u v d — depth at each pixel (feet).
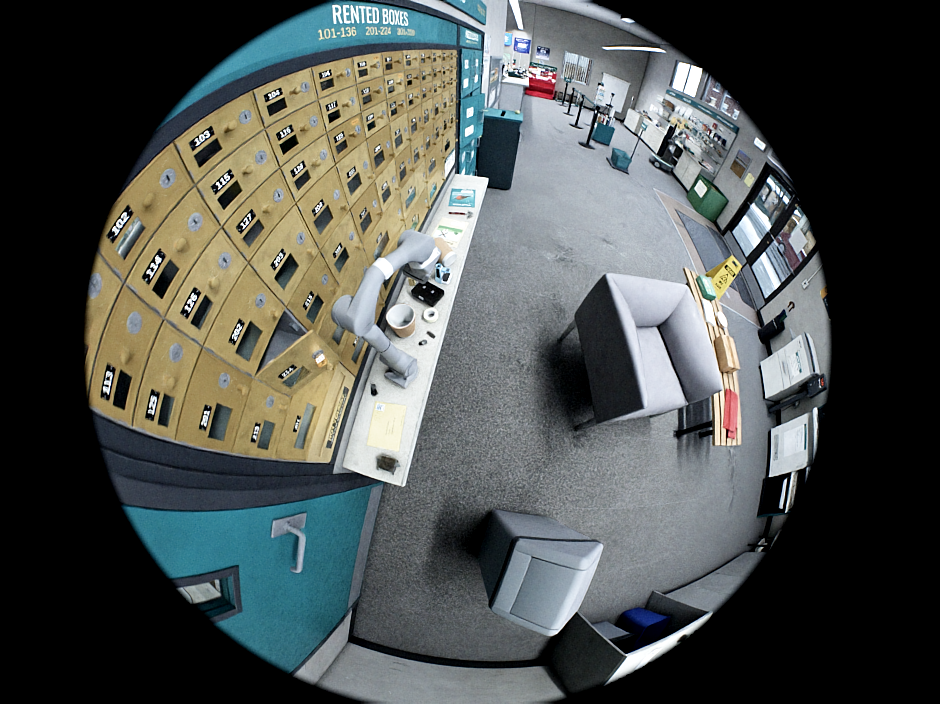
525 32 11.188
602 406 3.849
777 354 4.333
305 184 1.198
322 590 1.875
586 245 7.248
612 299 3.548
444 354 5.637
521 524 3.234
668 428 4.853
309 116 0.917
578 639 2.158
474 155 6.435
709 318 4.426
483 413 5.115
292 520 1.521
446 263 3.623
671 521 3.800
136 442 0.354
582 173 9.586
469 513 4.273
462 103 3.534
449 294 3.518
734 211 7.361
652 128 12.751
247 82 0.372
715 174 8.046
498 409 5.151
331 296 1.908
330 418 2.265
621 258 7.115
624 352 3.273
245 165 0.711
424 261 1.952
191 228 0.570
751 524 2.832
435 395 5.258
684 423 4.873
